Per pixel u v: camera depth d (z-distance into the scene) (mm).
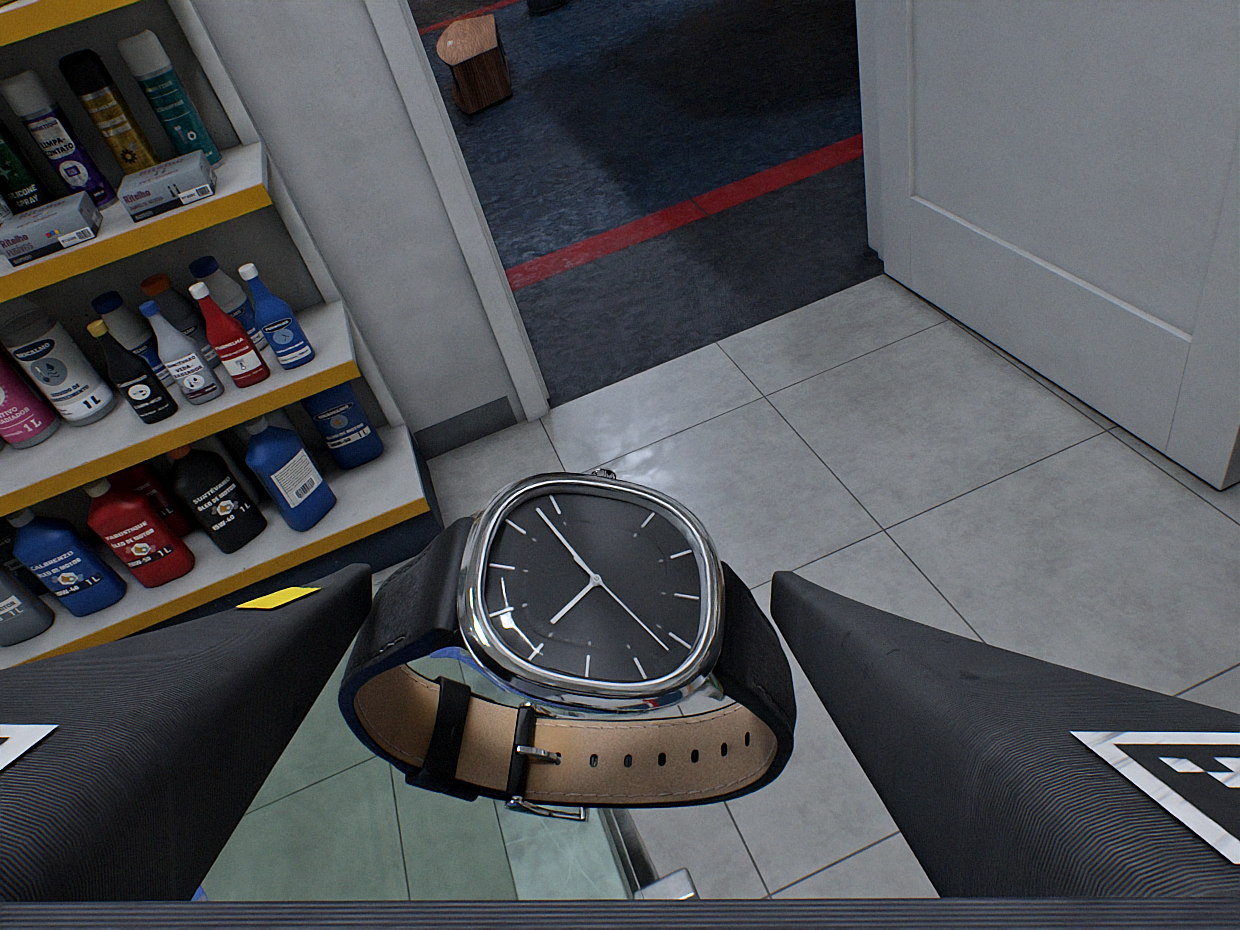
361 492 1673
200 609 1609
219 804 81
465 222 1649
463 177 1614
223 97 1374
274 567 1594
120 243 1241
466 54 3671
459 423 1911
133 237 1242
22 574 1627
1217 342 1261
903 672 92
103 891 61
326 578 129
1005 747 72
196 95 1382
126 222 1267
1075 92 1332
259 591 1630
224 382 1483
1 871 52
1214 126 1142
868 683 99
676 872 463
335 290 1608
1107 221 1378
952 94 1597
